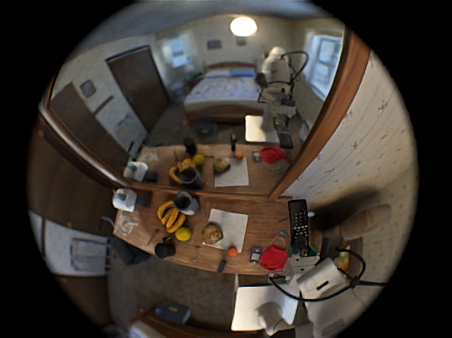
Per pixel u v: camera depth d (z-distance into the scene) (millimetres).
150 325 367
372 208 288
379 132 121
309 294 82
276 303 376
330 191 553
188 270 1104
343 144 234
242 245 551
